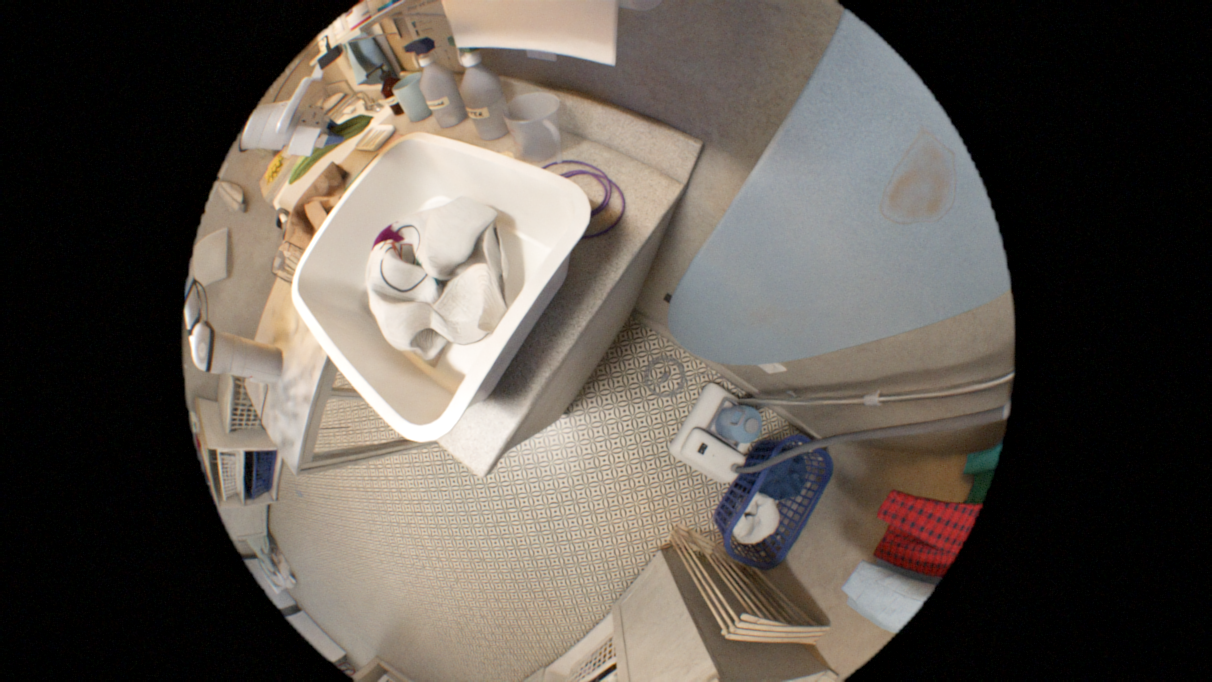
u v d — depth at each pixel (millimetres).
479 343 403
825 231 286
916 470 548
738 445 1094
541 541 1151
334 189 460
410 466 1202
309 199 390
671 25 211
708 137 365
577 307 420
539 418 590
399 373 328
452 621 1008
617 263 434
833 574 624
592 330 543
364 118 226
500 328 264
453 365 396
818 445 634
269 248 865
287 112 100
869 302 313
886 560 291
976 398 230
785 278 417
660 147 419
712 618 603
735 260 467
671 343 1345
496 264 377
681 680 375
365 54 325
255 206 620
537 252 433
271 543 867
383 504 1149
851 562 587
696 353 1031
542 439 1251
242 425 801
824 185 234
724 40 198
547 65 363
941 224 133
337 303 357
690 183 481
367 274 355
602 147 486
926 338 325
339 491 1140
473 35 209
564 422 1268
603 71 337
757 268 446
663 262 803
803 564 806
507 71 405
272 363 384
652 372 1317
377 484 1170
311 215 389
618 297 602
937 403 382
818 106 159
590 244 440
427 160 367
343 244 340
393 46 353
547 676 807
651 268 877
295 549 972
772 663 353
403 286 355
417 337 364
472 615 1031
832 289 356
